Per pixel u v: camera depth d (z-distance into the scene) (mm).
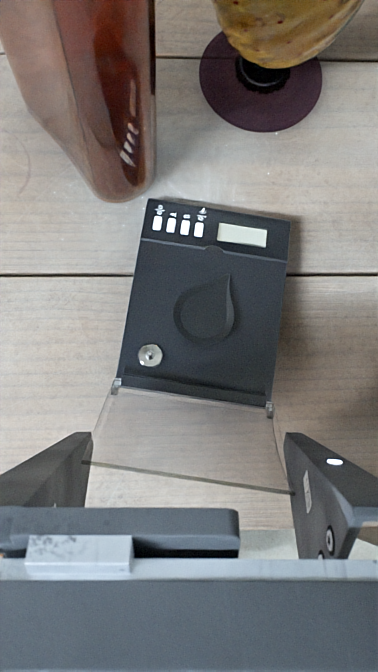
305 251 324
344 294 320
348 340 315
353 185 334
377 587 125
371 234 329
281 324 315
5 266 313
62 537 128
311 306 318
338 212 330
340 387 309
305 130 340
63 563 124
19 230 318
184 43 347
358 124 343
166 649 116
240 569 128
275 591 124
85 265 315
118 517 131
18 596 123
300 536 202
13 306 309
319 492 173
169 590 124
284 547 1156
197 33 349
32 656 115
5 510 137
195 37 349
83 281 314
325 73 348
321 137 339
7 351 303
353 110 344
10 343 304
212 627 119
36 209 321
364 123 343
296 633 118
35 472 169
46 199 322
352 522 139
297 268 322
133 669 113
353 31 355
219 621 120
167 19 350
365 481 162
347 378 310
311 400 307
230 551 134
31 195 322
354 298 320
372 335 316
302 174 334
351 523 139
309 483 187
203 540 130
